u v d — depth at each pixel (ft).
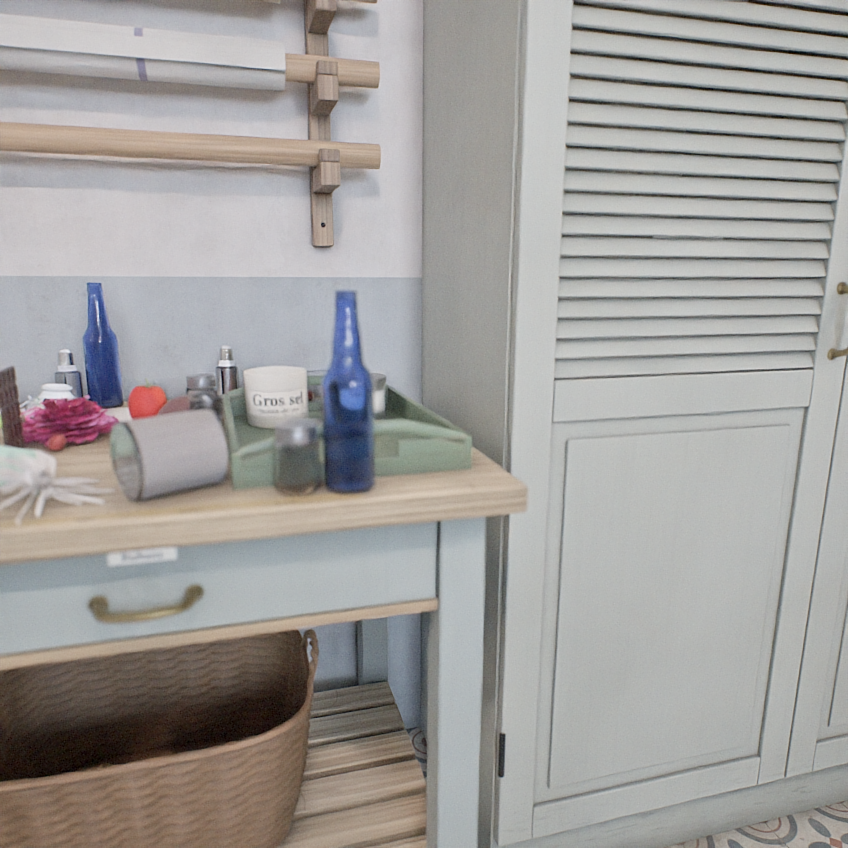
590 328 3.303
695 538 3.754
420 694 5.417
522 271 3.112
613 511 3.562
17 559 2.164
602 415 3.401
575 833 4.100
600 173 3.159
